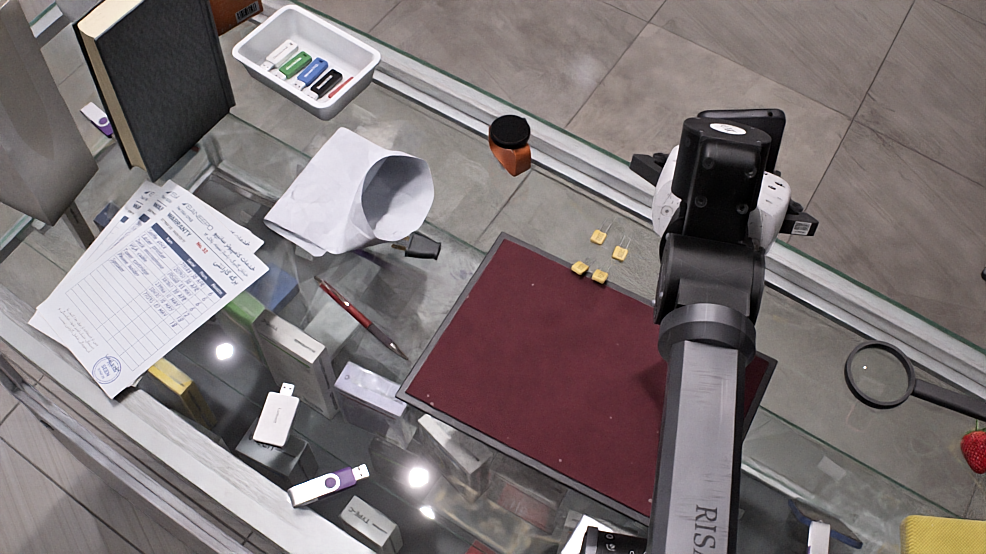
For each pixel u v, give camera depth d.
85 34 0.883
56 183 1.012
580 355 0.956
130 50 0.918
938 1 2.636
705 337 0.527
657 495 0.479
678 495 0.473
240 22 1.190
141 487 1.420
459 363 0.949
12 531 1.798
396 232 1.022
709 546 0.456
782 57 2.490
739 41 2.516
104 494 1.847
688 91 2.416
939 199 2.262
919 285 2.134
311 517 0.881
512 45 2.486
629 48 2.489
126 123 0.992
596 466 0.897
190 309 0.977
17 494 1.838
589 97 2.401
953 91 2.451
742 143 0.584
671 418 0.504
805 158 2.314
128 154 1.049
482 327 0.970
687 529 0.461
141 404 0.935
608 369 0.949
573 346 0.961
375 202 1.051
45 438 1.904
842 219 2.222
